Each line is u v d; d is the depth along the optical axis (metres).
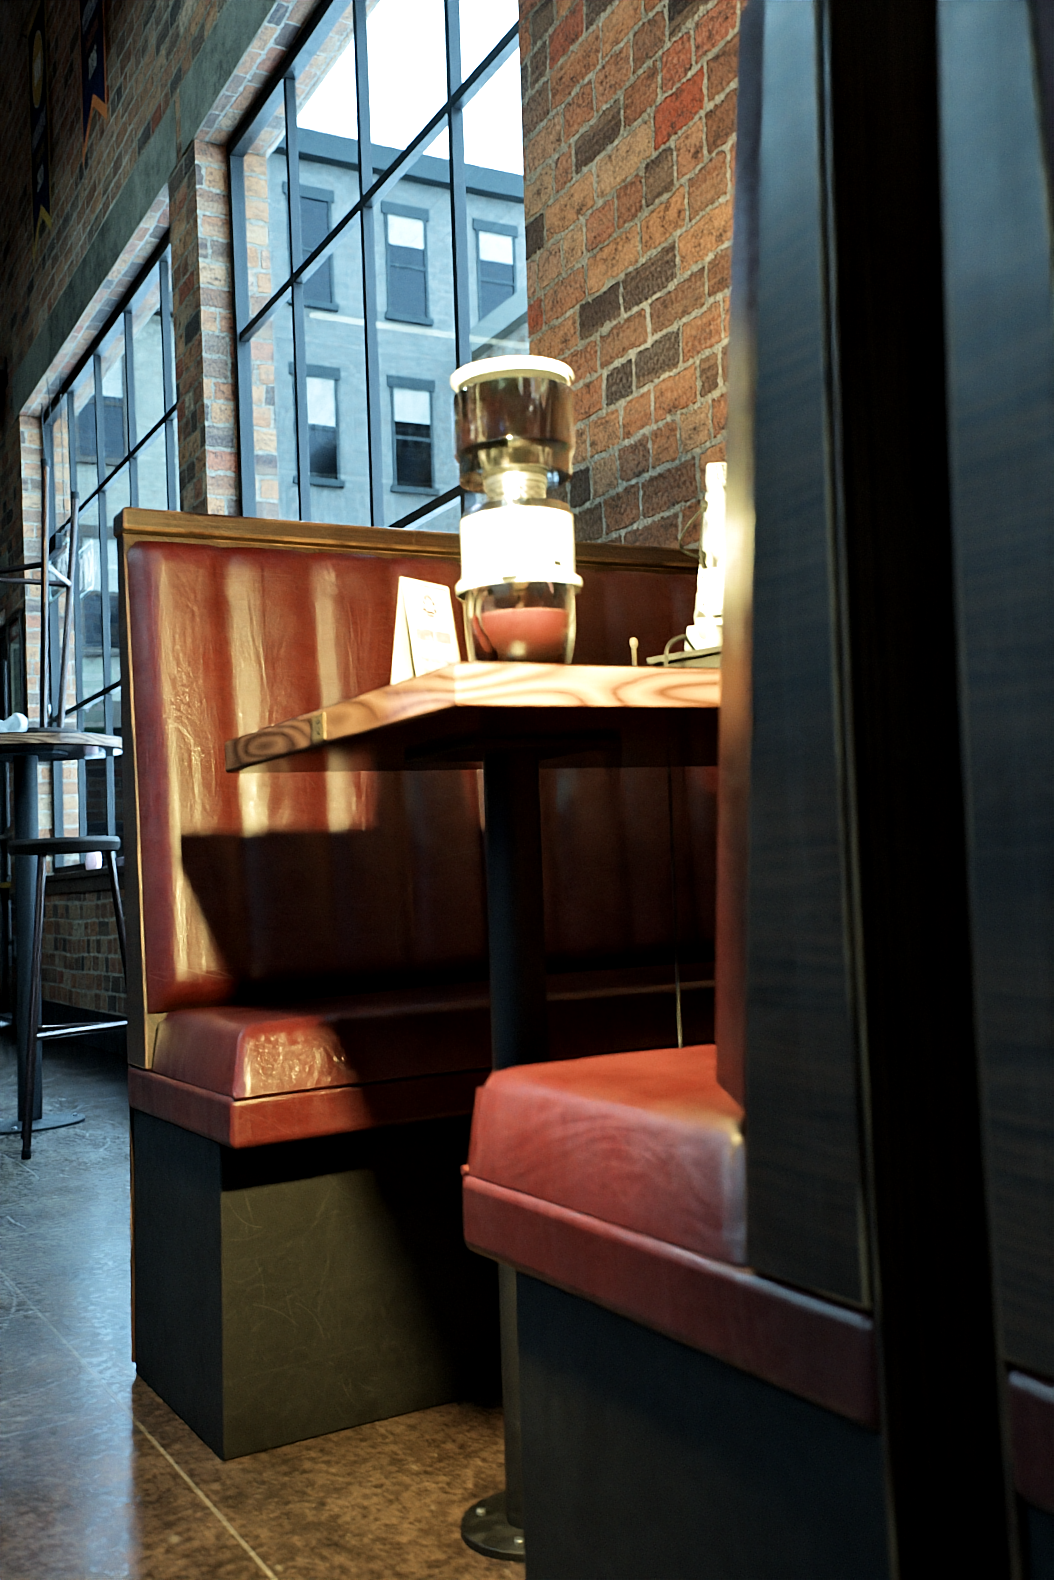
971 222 0.831
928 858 0.945
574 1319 1.232
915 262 0.965
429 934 2.568
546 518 1.587
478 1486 1.923
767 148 0.985
